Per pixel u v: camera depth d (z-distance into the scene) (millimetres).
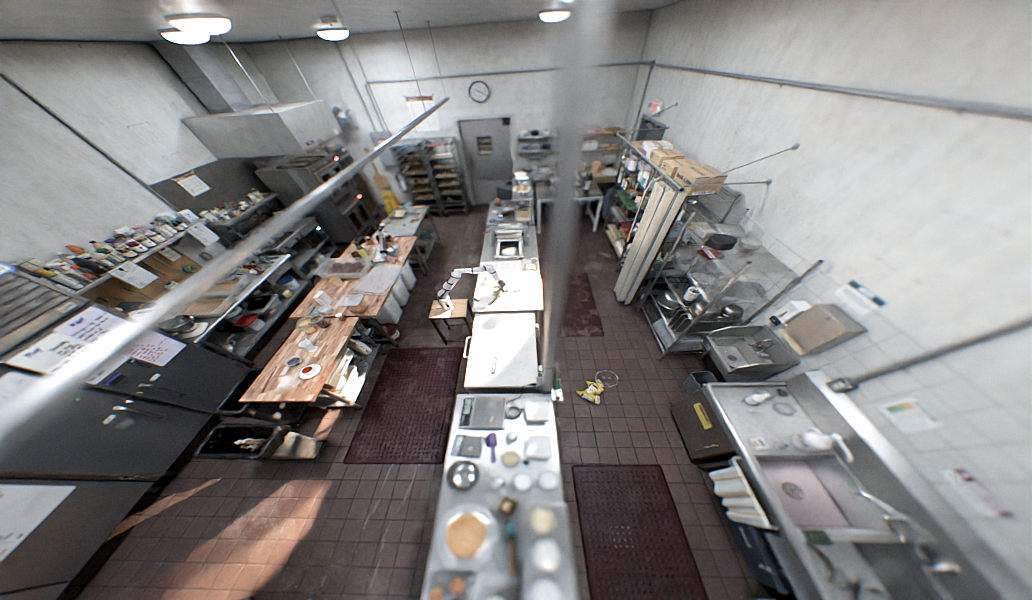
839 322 1675
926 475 1403
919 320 1403
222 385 2922
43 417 583
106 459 2110
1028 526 1118
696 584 1880
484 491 1659
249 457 1984
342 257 3718
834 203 1764
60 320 1970
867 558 1577
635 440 2585
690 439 2351
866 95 1550
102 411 2101
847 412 1693
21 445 1763
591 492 2296
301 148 3774
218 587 2011
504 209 4518
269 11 1991
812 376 1885
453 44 4296
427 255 4748
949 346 1284
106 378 2127
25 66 2414
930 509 1345
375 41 4275
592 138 5424
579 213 6068
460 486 1673
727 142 2656
